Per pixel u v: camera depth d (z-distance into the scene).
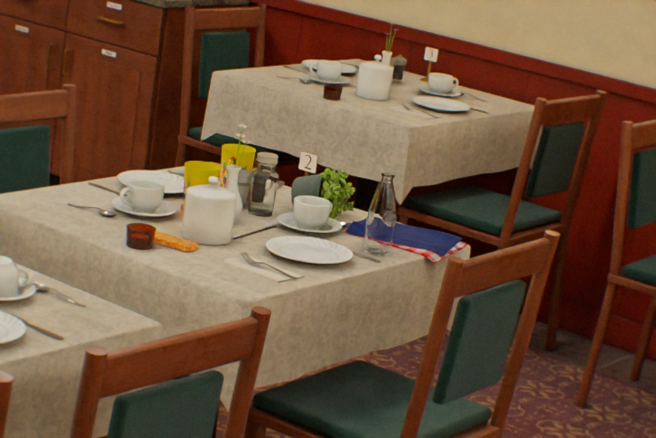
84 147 6.607
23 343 2.968
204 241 3.699
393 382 3.835
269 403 3.637
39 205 3.833
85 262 3.631
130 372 2.629
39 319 3.100
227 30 6.575
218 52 6.152
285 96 5.513
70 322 3.108
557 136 5.305
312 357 3.597
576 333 5.914
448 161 5.451
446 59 6.111
